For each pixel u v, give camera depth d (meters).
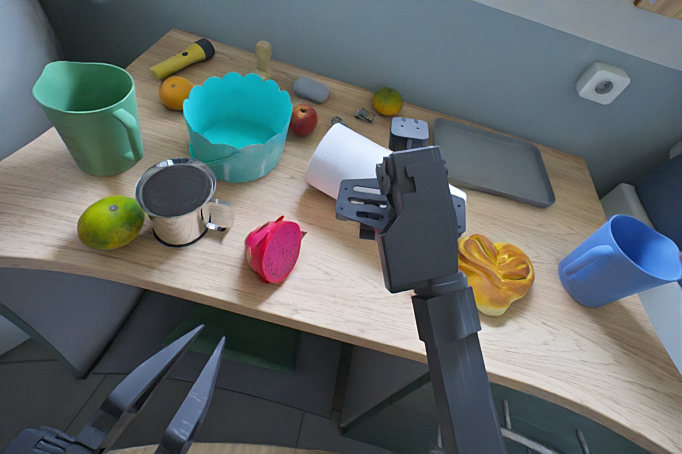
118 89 0.627
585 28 0.804
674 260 0.635
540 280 0.720
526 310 0.667
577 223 0.855
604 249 0.616
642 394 0.629
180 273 0.559
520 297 0.665
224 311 1.243
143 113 0.747
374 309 0.597
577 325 0.674
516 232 0.788
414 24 0.859
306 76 0.969
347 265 0.636
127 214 0.543
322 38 0.923
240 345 1.156
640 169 1.046
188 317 1.211
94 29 1.018
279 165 0.745
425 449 1.060
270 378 1.125
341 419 1.177
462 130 0.974
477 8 0.811
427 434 0.941
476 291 0.637
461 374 0.283
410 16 0.847
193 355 1.113
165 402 1.118
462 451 0.267
